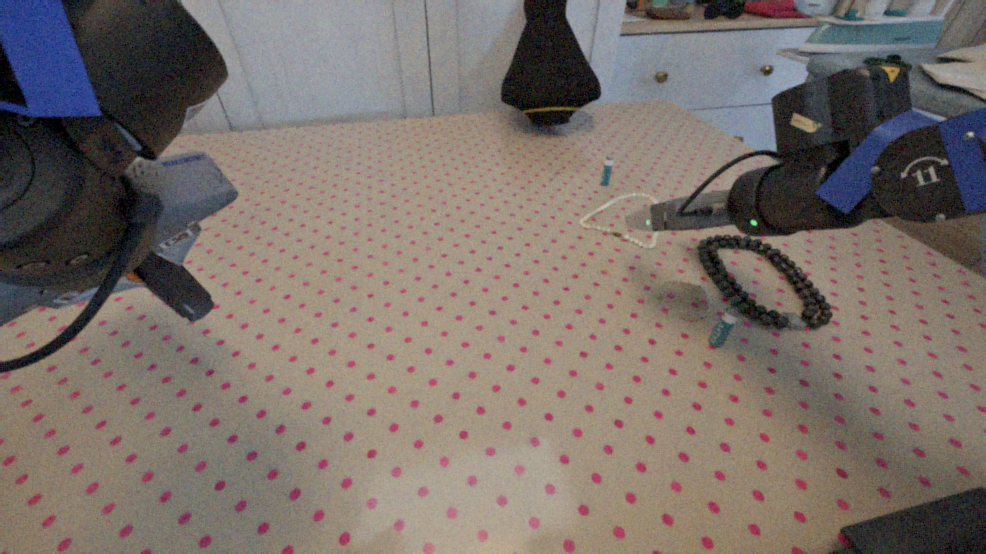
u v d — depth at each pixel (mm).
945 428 366
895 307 484
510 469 338
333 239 591
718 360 424
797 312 478
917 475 335
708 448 352
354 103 1029
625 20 1241
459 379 406
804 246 578
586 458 345
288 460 344
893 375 410
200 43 152
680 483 330
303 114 1020
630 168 767
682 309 482
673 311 479
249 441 357
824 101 286
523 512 313
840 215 296
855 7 1702
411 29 946
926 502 295
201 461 343
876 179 256
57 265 153
